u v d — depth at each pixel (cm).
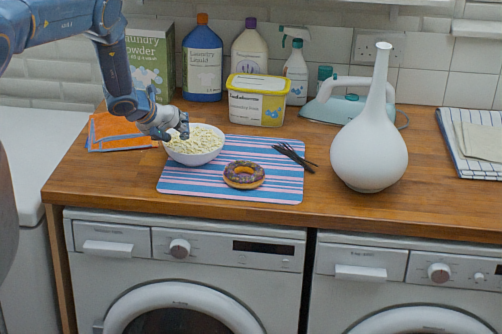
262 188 151.2
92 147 165.3
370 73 191.7
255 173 151.3
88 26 103.5
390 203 148.1
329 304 156.2
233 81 178.4
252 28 181.9
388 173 143.7
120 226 151.3
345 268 148.4
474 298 150.6
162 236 151.2
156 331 195.5
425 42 185.4
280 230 147.4
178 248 149.6
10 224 97.9
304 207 145.6
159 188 149.8
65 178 153.1
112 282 160.3
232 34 190.5
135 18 187.6
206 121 181.1
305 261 212.8
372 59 185.8
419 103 194.6
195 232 149.7
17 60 202.7
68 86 205.1
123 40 118.9
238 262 152.4
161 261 155.4
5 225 95.8
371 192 150.7
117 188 150.0
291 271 152.1
